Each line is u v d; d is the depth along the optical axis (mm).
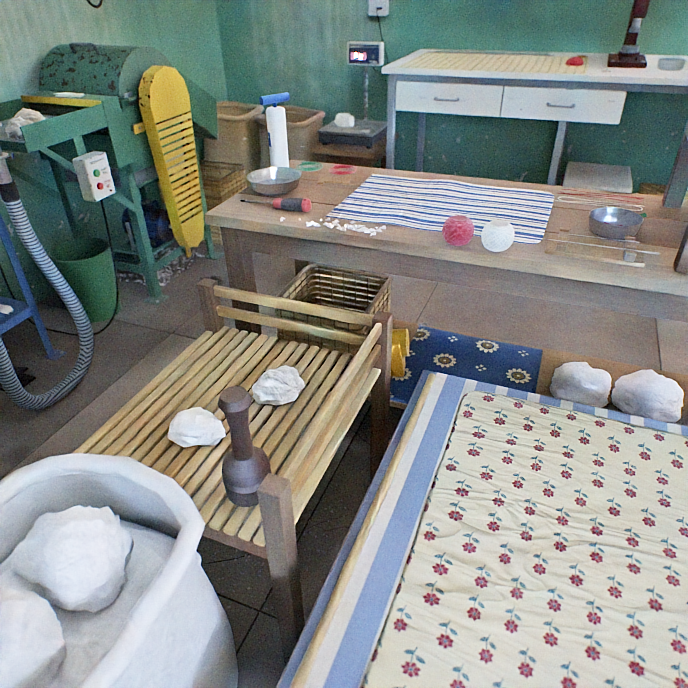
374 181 1568
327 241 1299
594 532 944
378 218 1336
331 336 1363
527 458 1084
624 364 1664
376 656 784
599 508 985
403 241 1231
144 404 1252
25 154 2304
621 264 1116
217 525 976
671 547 917
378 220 1325
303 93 3323
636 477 1040
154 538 925
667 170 2817
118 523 859
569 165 2753
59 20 2327
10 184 1750
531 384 1592
